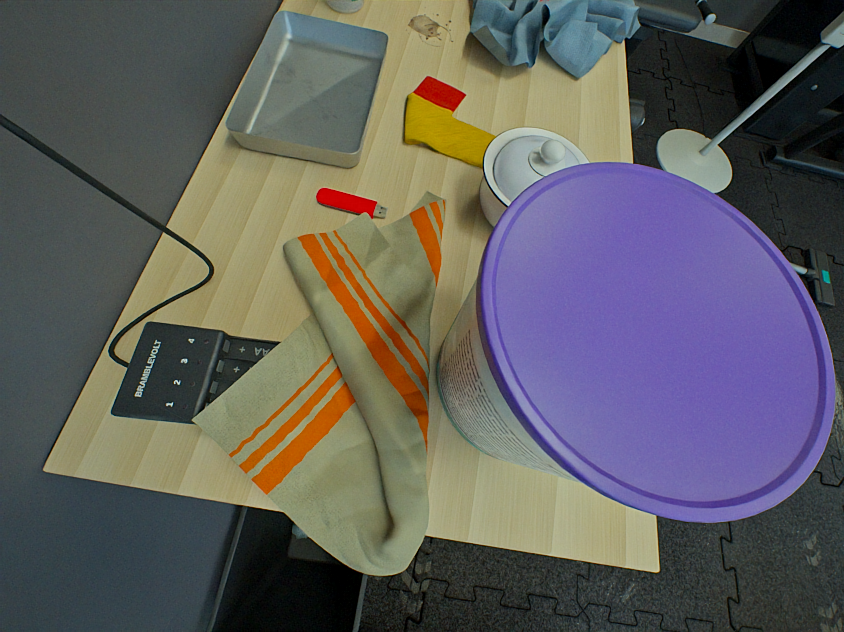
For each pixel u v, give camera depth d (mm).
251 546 729
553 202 174
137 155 299
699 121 1885
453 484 297
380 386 288
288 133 401
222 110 402
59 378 268
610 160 451
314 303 314
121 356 299
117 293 307
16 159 212
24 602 275
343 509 278
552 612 1033
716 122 1901
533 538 290
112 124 270
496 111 456
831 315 1543
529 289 155
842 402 1398
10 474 245
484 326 146
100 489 332
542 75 492
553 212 172
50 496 280
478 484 299
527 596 1039
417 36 488
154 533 435
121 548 378
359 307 328
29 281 233
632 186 184
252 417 270
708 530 1167
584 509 303
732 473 138
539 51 509
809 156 1792
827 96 1639
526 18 463
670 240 175
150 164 314
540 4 457
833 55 1493
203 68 357
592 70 509
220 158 380
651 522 306
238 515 719
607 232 172
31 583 278
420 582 1019
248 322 323
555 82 490
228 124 364
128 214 302
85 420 280
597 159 449
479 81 472
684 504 131
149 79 295
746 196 1733
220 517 629
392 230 371
